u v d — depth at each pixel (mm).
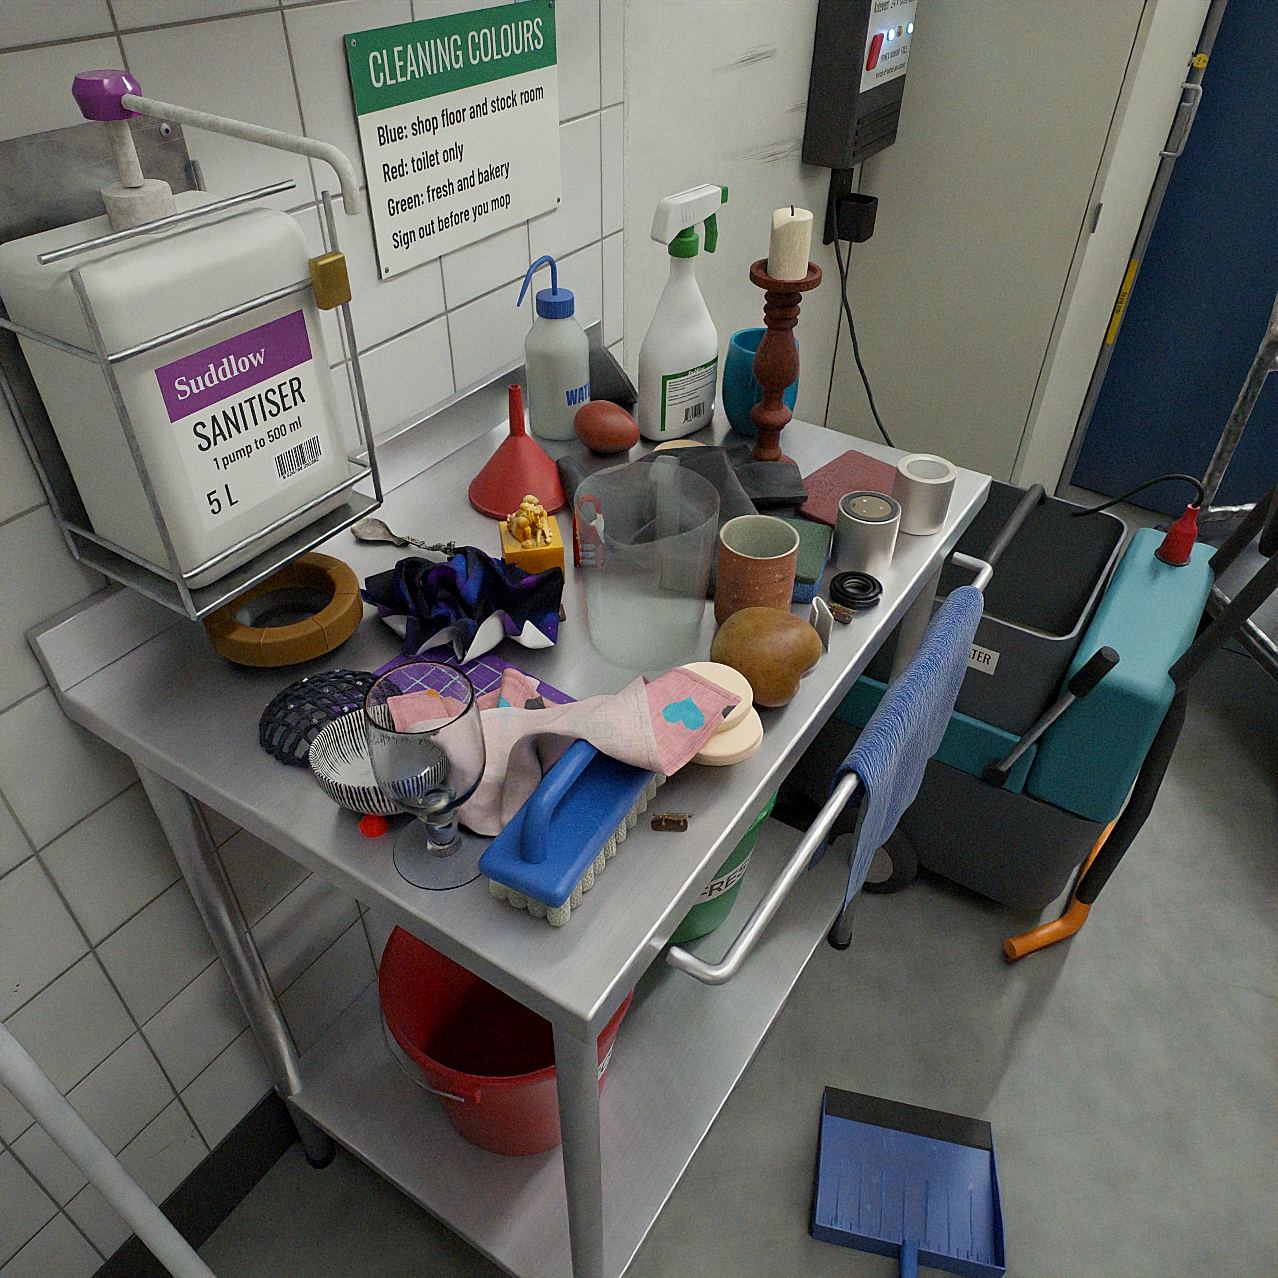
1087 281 1920
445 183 1024
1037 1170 1427
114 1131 1118
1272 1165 1437
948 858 1677
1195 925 1747
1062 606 1722
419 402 1115
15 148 682
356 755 776
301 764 779
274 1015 1188
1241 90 2197
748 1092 1508
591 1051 728
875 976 1662
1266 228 2295
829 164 1674
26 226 705
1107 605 1428
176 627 913
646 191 1343
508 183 1103
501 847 672
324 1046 1339
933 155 1841
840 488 1101
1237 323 2426
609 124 1224
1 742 834
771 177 1631
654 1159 1233
